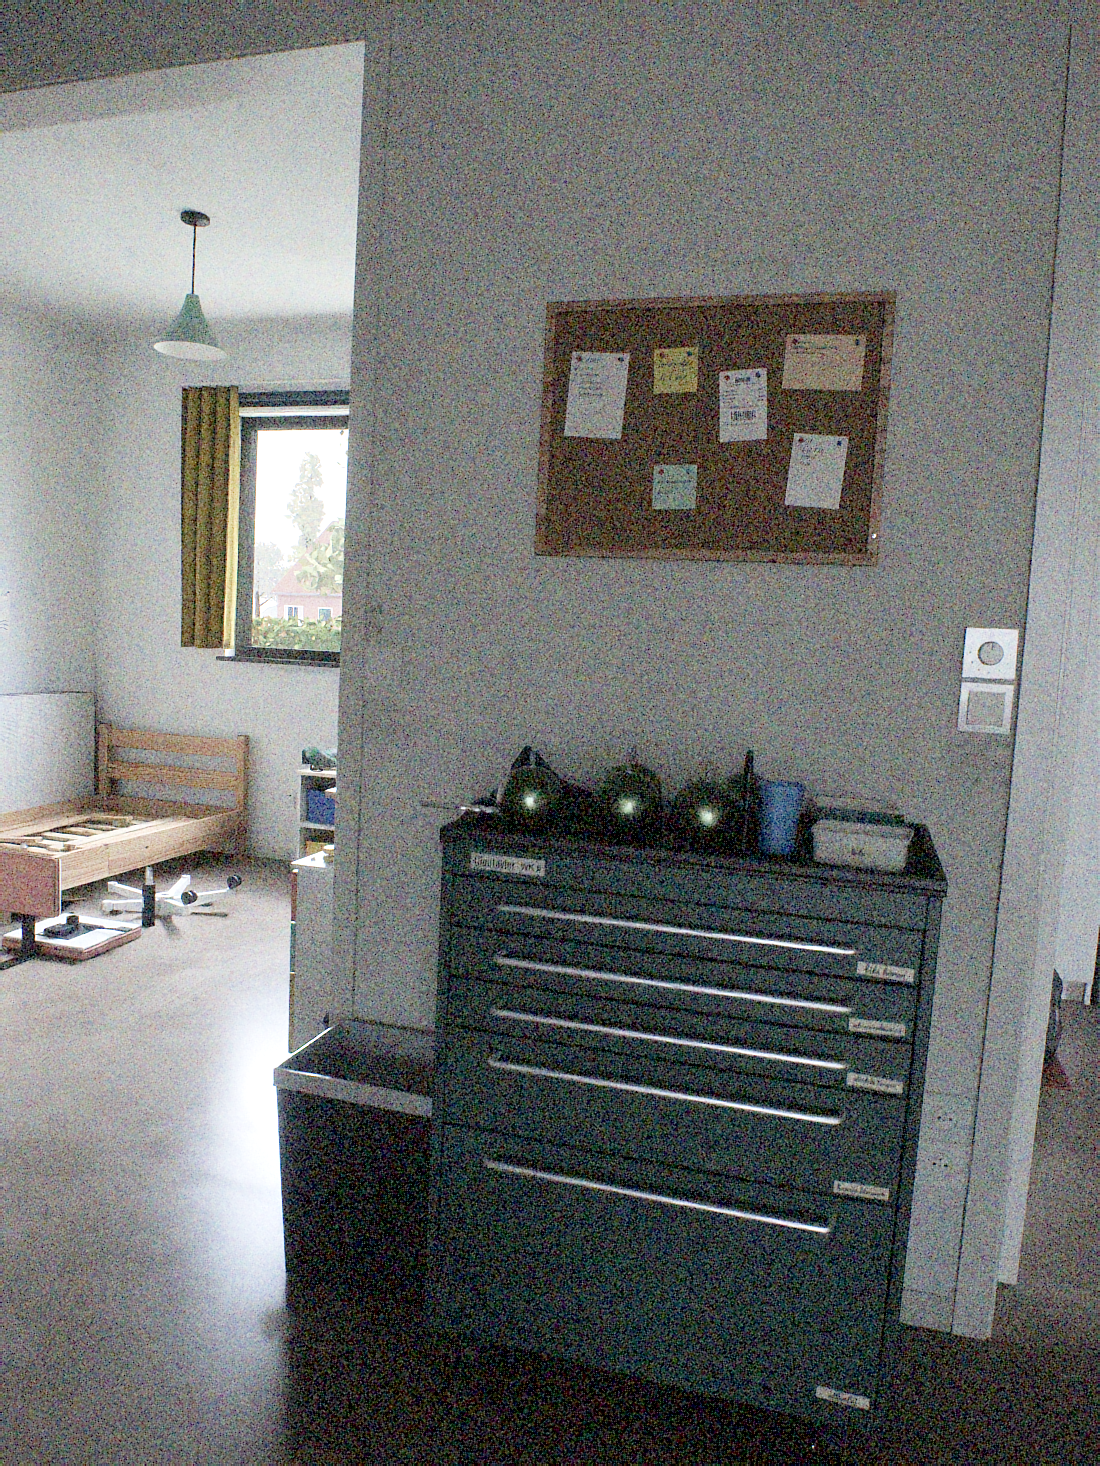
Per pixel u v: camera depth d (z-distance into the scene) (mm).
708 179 1763
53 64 2106
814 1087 1362
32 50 2132
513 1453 1472
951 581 1704
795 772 1801
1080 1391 1646
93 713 5283
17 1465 1387
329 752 4788
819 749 1786
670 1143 1425
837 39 1685
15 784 4802
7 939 3563
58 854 3965
